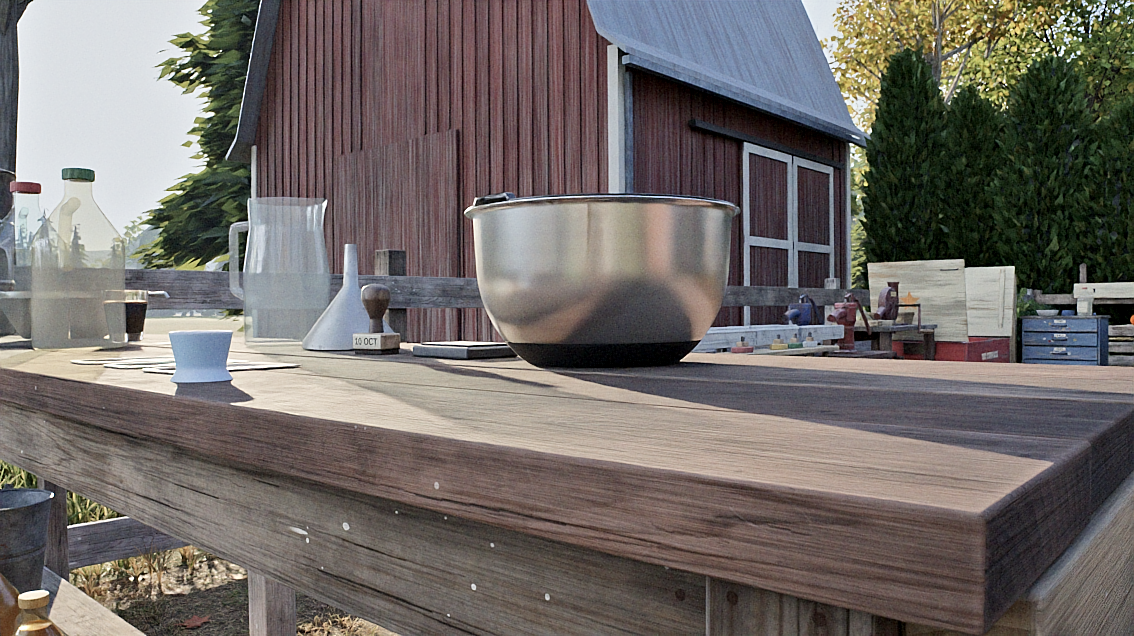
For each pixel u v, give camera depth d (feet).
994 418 1.218
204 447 1.560
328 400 1.543
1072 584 0.867
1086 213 40.342
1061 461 0.872
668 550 0.856
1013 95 43.808
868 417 1.251
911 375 1.964
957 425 1.152
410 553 1.372
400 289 12.017
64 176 3.712
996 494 0.719
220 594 8.728
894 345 21.352
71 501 11.190
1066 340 23.245
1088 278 40.850
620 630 1.080
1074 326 23.159
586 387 1.782
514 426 1.185
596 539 0.920
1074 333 23.161
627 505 0.891
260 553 1.709
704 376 1.999
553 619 1.159
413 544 1.366
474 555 1.266
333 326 3.467
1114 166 39.419
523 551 1.196
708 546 0.824
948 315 20.261
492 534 1.239
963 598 0.662
